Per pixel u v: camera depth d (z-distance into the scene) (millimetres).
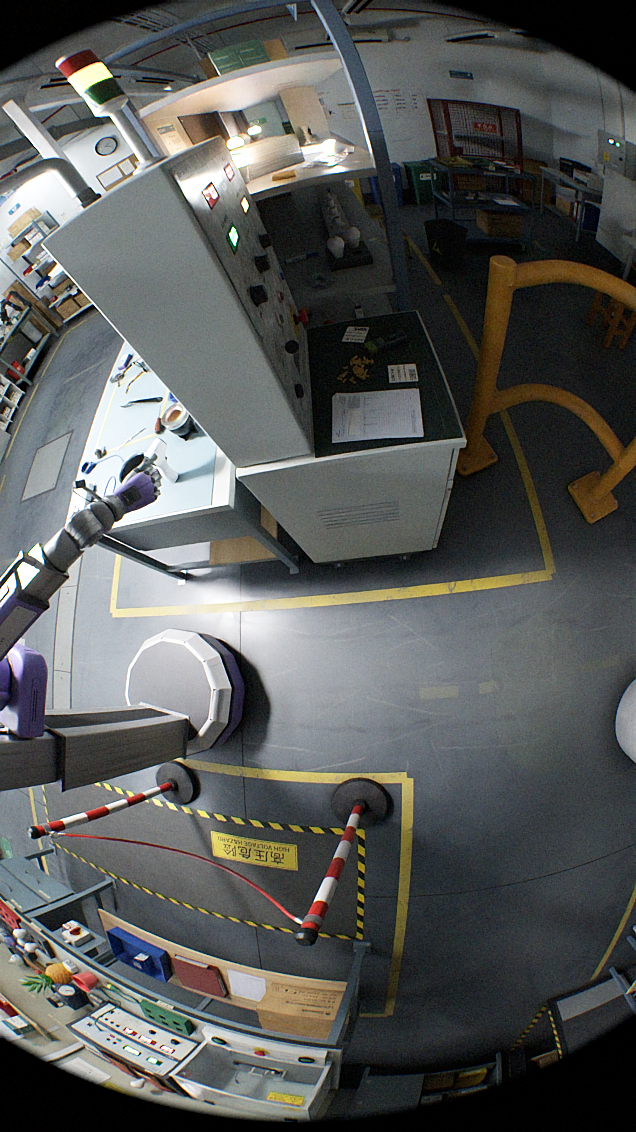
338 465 822
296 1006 632
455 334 1880
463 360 1803
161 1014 381
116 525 1085
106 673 1832
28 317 3267
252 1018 793
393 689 1409
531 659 1270
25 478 2795
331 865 757
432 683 1370
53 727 791
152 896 1309
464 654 1368
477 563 1464
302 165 608
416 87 1119
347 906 1097
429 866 1089
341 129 1918
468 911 931
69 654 1957
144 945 980
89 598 2036
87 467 1238
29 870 1142
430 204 2619
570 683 1179
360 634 1521
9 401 3366
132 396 1296
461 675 1345
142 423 1209
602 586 1247
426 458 791
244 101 637
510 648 1314
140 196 231
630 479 1316
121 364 1390
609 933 502
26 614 599
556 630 1269
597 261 1779
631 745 851
